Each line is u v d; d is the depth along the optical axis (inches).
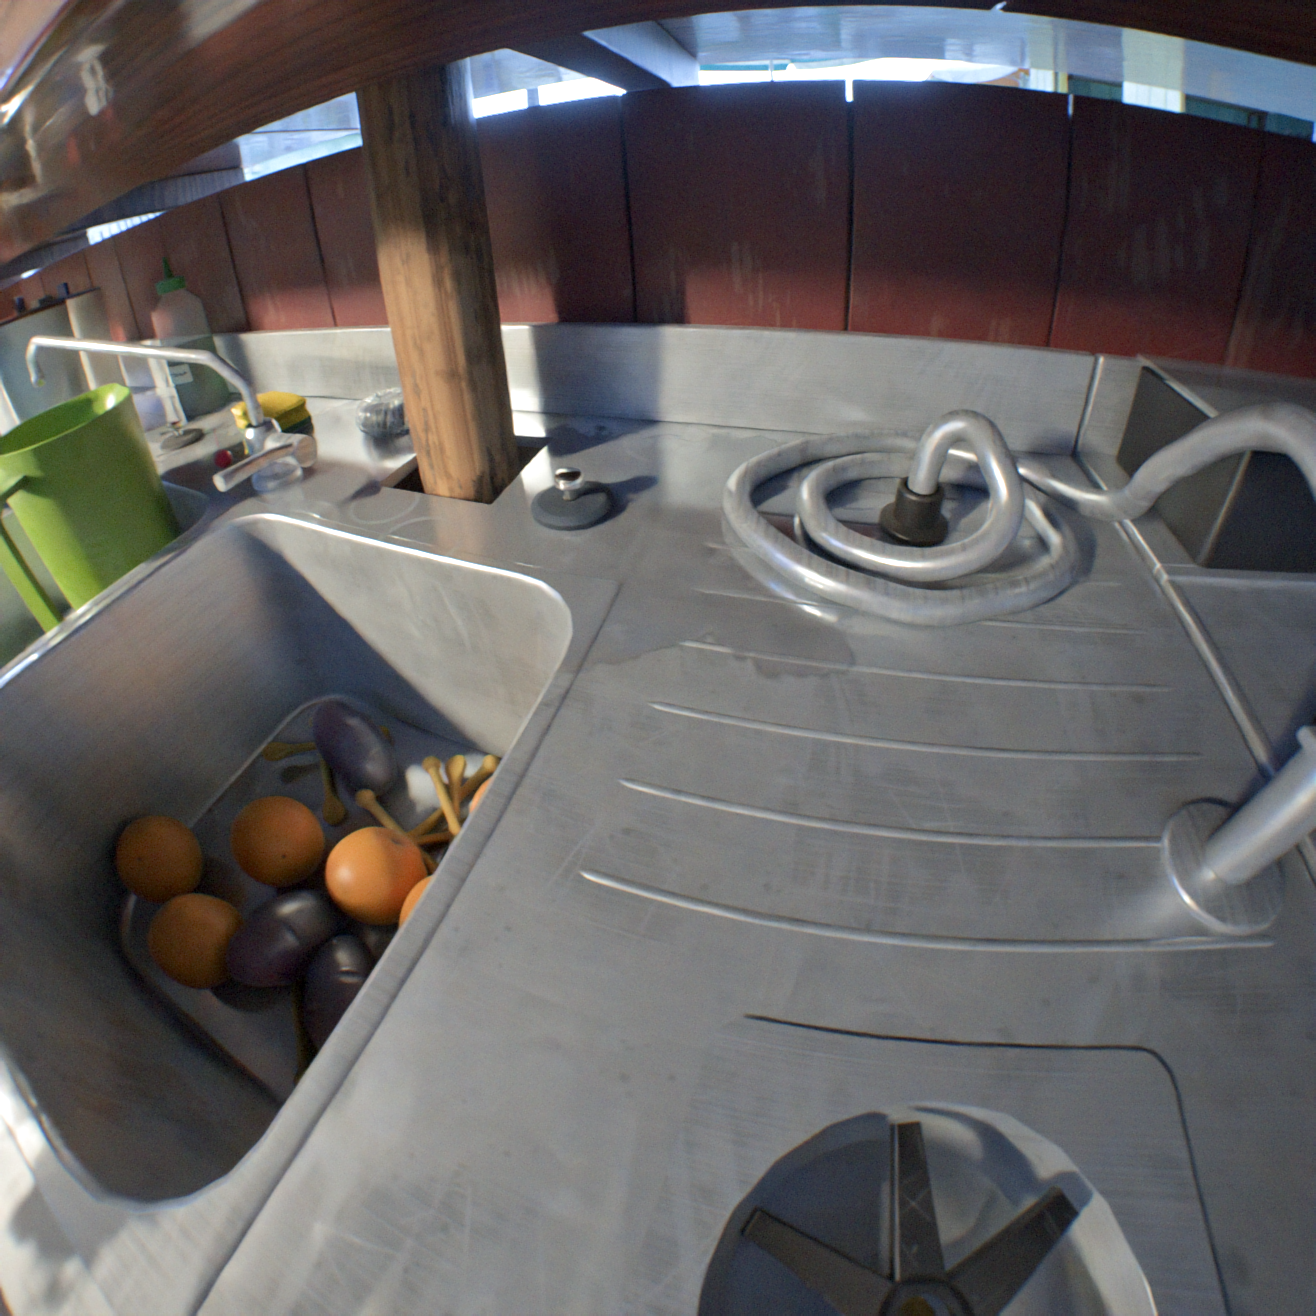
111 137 8.53
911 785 6.93
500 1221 2.51
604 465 17.50
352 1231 2.27
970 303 14.93
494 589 13.46
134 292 31.72
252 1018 8.63
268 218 24.10
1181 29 4.54
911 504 12.13
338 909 11.15
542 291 20.56
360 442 20.96
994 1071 3.02
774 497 14.86
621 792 7.75
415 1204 2.61
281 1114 3.30
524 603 13.22
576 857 6.81
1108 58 11.49
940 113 12.93
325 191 22.21
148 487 16.68
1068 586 9.82
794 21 13.63
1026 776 6.43
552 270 20.04
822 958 4.95
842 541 11.74
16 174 8.04
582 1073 4.06
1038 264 13.50
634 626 11.13
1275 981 2.28
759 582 11.87
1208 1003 2.53
